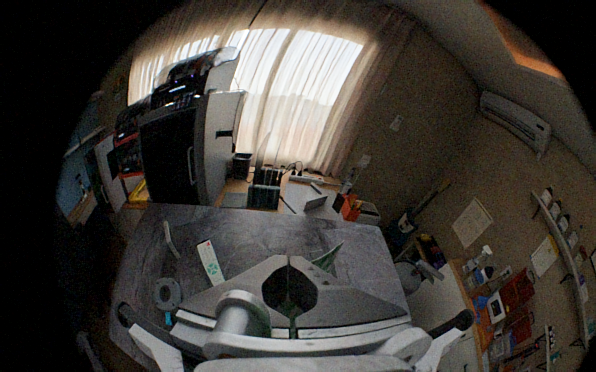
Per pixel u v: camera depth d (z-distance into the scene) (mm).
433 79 591
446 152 1214
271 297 80
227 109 460
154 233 335
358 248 679
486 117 646
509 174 621
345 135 973
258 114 723
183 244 393
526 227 503
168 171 551
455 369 491
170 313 228
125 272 157
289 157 1042
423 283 1001
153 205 388
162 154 417
